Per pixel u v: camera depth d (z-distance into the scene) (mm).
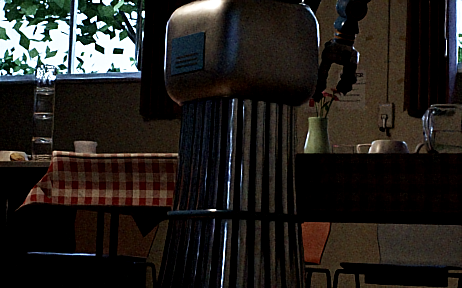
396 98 6145
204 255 3108
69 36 6941
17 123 6952
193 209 3196
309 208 3416
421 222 4068
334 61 3359
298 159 3424
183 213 3213
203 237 3161
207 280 3080
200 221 3149
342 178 3385
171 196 3578
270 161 3196
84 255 4538
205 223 3132
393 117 6131
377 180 3348
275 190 3196
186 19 3257
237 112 3183
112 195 3651
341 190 3387
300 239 3242
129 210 4257
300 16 3221
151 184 3604
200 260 3148
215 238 3129
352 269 4157
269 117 3213
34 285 6303
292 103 3252
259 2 3173
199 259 3139
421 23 6000
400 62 6158
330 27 6317
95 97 6784
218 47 3131
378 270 4118
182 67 3244
